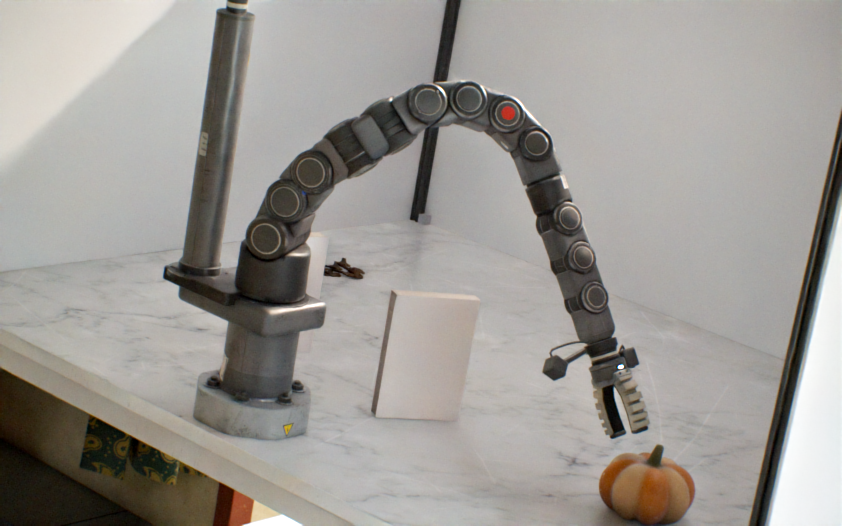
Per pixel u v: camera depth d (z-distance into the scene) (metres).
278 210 2.852
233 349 2.912
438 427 3.066
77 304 3.339
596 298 2.843
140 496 4.598
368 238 3.999
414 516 2.732
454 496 2.820
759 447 3.213
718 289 3.749
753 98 3.663
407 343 3.042
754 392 3.472
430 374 3.068
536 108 3.974
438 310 3.040
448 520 2.737
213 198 2.901
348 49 3.898
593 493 2.914
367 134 2.810
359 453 2.915
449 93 2.831
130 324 3.286
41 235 3.476
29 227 3.452
